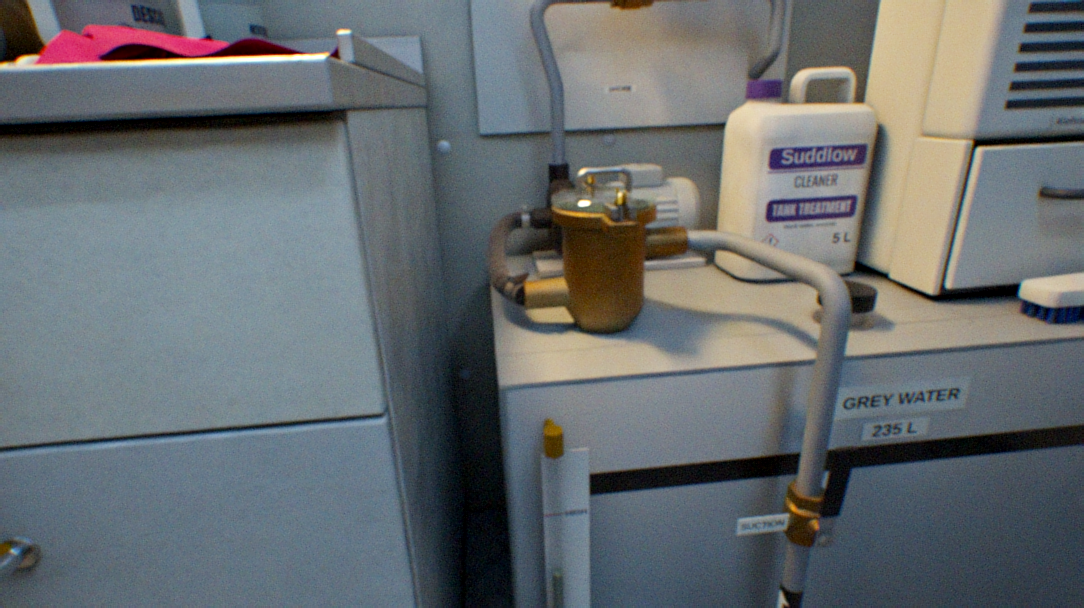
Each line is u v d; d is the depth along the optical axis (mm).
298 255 377
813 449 552
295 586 475
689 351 612
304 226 371
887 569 706
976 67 624
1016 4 596
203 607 472
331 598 483
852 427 621
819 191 770
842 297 498
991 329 634
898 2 729
